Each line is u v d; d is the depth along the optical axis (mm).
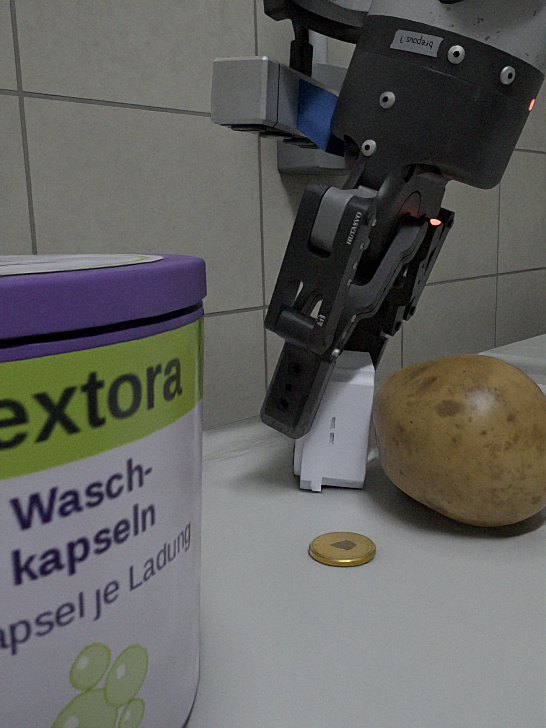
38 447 116
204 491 322
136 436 132
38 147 442
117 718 139
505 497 252
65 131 453
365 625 211
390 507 298
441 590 230
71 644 127
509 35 250
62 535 122
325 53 585
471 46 250
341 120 280
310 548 257
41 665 124
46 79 441
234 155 555
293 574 243
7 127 427
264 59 274
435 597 226
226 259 561
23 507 116
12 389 111
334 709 175
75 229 466
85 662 130
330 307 256
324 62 586
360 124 271
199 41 519
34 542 118
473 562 248
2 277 115
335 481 320
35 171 442
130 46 479
